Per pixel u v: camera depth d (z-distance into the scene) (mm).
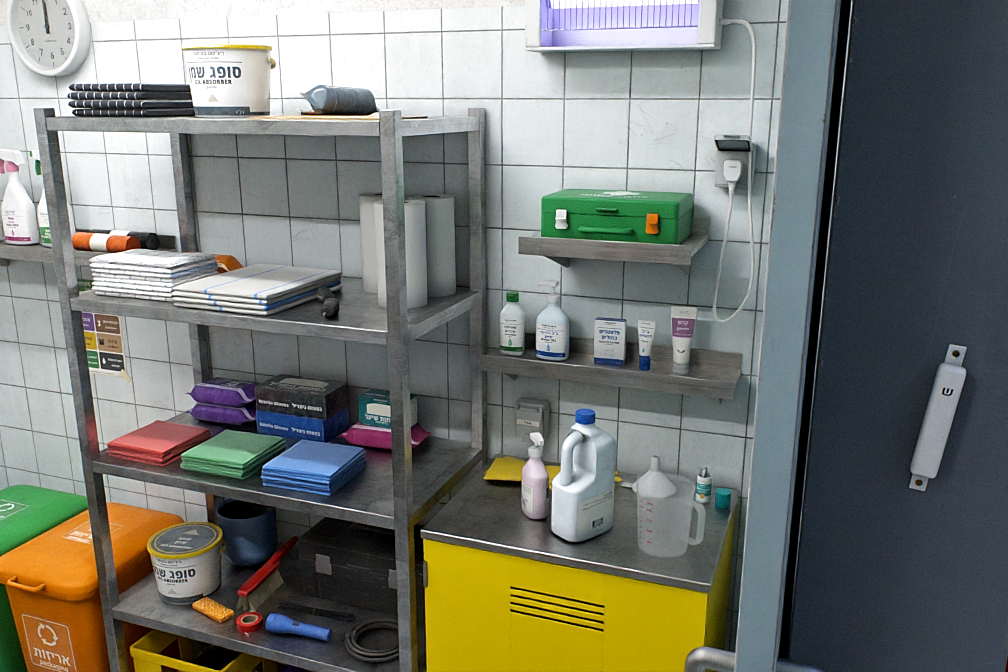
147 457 2115
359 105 1932
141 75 2346
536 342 2031
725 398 1847
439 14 2008
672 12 1741
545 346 2014
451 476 2053
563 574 1747
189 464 2074
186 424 2379
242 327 1870
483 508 1936
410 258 1900
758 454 798
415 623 1930
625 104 1908
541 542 1788
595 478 1766
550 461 2192
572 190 1930
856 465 883
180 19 2259
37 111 1923
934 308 820
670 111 1878
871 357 852
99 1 2337
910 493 870
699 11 1719
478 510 1927
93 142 2461
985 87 762
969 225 793
